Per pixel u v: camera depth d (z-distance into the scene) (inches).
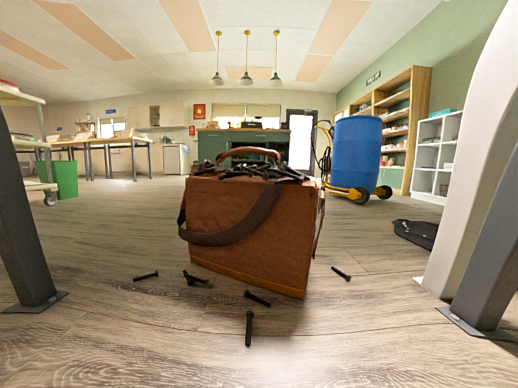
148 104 185.66
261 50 111.93
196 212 18.55
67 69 115.35
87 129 186.25
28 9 72.66
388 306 13.42
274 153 14.87
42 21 77.23
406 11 67.31
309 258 14.01
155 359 9.10
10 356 8.75
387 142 103.49
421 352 9.24
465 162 11.96
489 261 9.95
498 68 10.32
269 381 8.29
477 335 10.19
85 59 106.31
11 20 78.95
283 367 9.10
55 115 189.35
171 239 27.33
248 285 17.27
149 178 132.99
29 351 8.90
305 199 13.36
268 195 14.23
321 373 8.60
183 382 8.01
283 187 13.90
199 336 11.17
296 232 13.96
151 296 14.70
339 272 18.76
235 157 115.00
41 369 8.13
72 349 9.00
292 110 184.17
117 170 178.50
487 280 10.01
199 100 183.91
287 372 8.78
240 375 8.62
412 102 70.69
